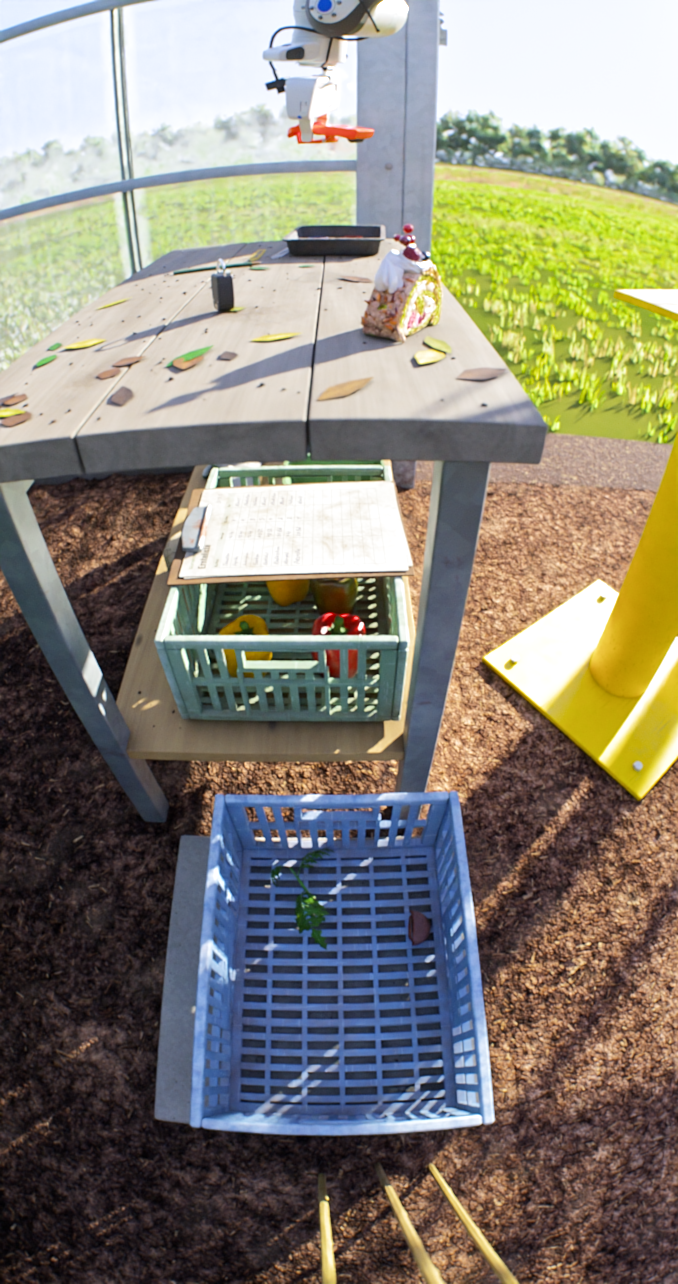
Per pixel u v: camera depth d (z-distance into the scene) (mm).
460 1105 503
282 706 756
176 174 1059
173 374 451
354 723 778
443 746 1069
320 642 656
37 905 762
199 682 711
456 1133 569
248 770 964
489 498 1708
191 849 791
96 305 688
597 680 1177
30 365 509
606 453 1979
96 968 694
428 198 1114
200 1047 462
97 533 1469
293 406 393
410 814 705
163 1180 475
